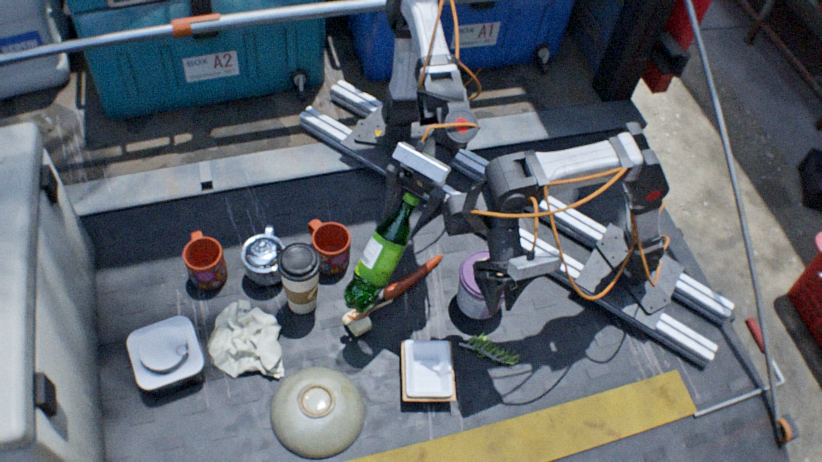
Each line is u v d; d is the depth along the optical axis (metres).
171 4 1.376
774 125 2.935
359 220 1.477
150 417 1.173
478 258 1.311
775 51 3.299
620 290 1.375
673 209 2.562
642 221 1.172
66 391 0.981
